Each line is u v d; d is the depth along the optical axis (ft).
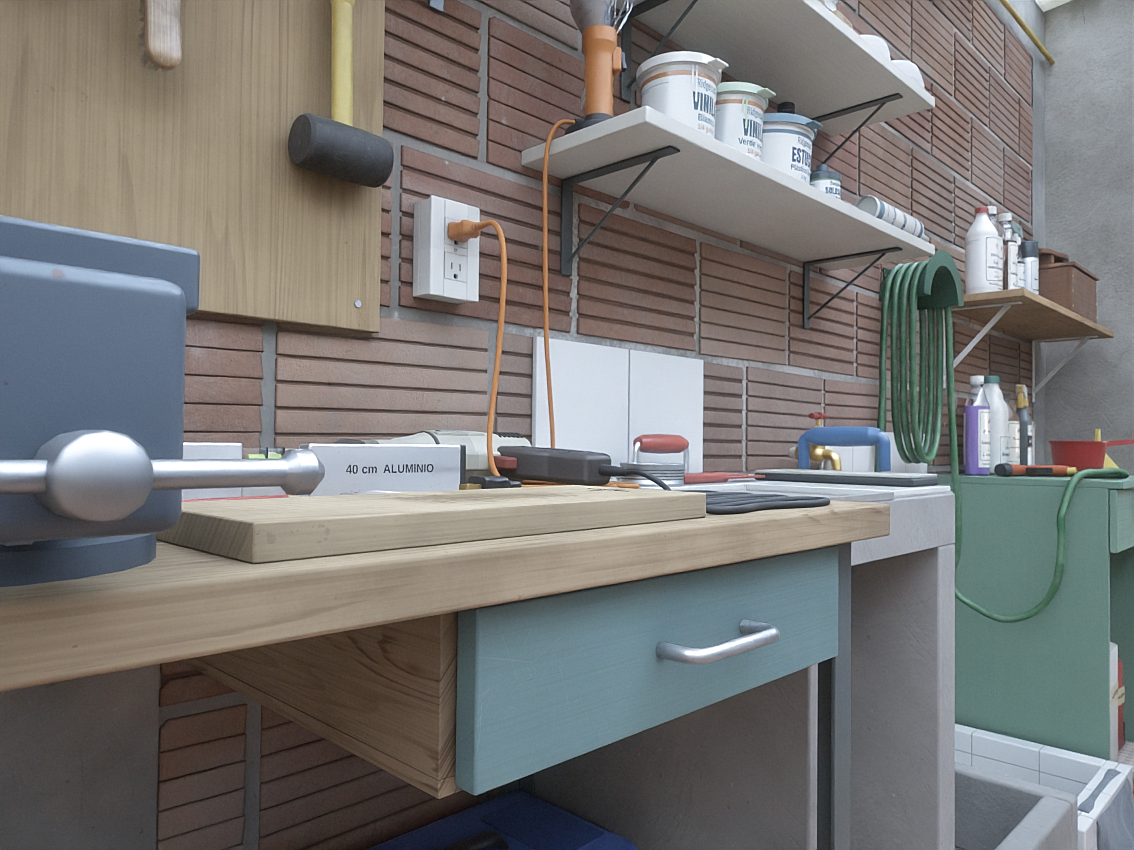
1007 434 7.336
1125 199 9.298
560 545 1.442
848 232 4.760
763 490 3.596
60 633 0.887
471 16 3.483
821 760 2.514
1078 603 6.271
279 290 2.801
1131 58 9.289
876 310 6.395
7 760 2.279
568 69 3.911
